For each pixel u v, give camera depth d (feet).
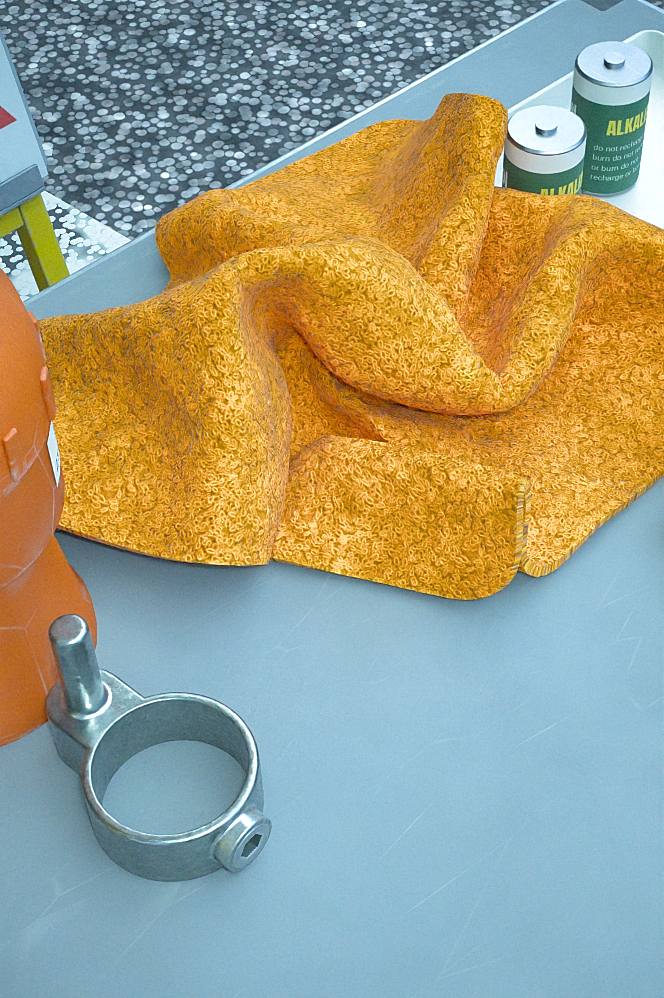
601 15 2.754
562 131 2.202
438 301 1.990
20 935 1.678
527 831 1.739
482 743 1.813
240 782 1.790
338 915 1.682
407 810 1.761
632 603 1.935
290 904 1.692
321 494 1.979
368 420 2.054
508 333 2.065
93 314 2.014
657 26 2.728
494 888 1.697
